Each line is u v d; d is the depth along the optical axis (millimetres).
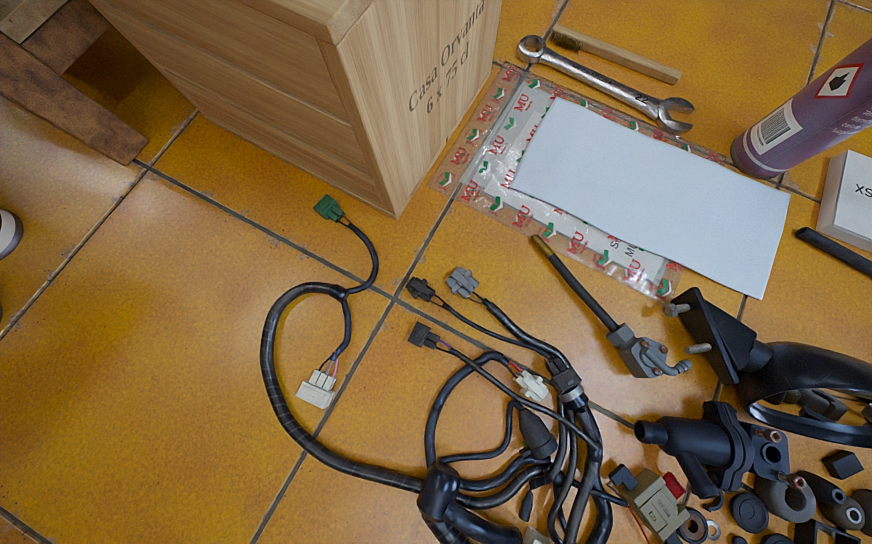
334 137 242
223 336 317
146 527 276
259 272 333
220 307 324
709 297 332
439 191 359
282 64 189
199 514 279
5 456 288
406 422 299
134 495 282
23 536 273
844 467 285
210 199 357
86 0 283
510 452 294
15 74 261
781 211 354
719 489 282
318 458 281
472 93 369
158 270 333
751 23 426
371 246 335
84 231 343
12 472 285
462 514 255
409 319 323
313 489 284
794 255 344
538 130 369
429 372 310
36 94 276
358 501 283
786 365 257
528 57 397
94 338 315
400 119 243
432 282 333
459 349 316
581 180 353
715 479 268
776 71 406
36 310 321
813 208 359
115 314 321
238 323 320
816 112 290
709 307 293
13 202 350
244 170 363
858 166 352
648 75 401
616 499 269
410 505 282
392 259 338
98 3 243
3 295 324
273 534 276
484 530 253
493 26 325
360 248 341
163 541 273
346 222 348
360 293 329
